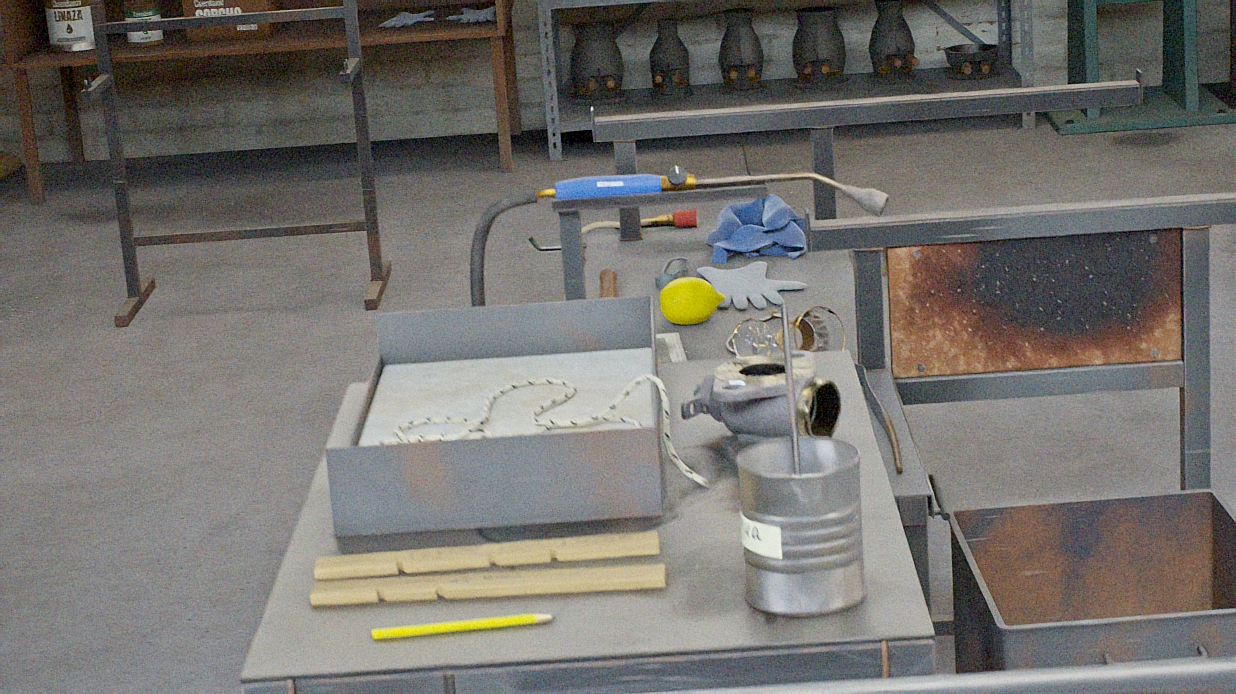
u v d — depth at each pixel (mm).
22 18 7694
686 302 3877
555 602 2086
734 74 7794
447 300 6223
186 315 6263
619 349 2702
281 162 8048
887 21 7918
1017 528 3591
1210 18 8149
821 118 4417
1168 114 7630
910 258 3571
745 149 7727
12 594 4460
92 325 6234
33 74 8222
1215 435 4825
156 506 4867
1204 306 3579
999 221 3545
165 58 7541
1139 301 3587
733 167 7487
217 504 4853
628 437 2249
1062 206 3559
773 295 4008
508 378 2624
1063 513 3587
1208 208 3538
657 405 2380
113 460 5167
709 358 3732
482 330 2696
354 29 6163
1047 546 3600
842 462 2065
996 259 3571
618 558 2174
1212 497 3579
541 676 1980
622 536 2198
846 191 2949
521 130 8270
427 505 2268
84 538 4719
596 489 2263
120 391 5653
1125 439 4840
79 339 6114
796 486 1988
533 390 2576
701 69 8209
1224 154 7180
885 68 7942
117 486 5002
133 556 4605
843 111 4413
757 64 7948
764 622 2012
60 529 4778
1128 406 5034
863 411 2522
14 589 4484
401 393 2600
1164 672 1684
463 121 8257
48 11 7705
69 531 4763
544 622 2045
